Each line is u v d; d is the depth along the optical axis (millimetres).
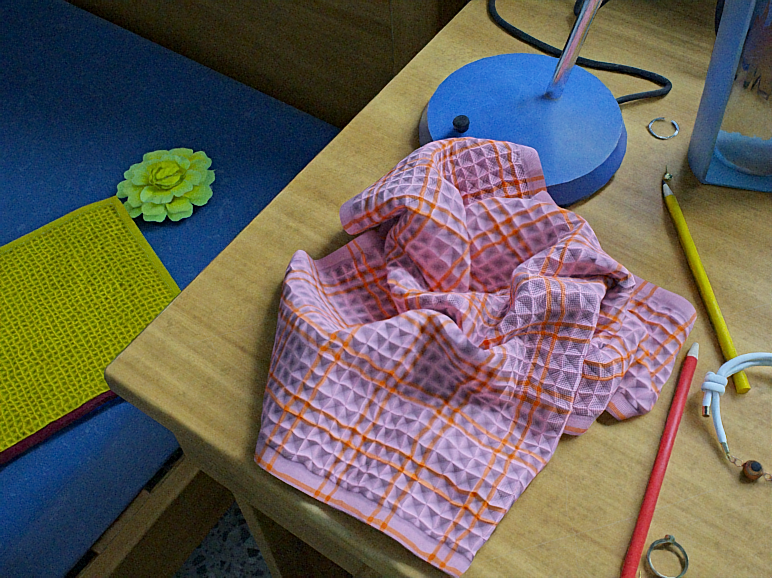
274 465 446
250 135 1016
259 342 511
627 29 665
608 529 436
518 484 440
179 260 909
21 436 769
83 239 897
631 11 678
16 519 759
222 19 1079
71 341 823
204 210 949
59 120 1045
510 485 438
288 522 559
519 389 463
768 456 455
